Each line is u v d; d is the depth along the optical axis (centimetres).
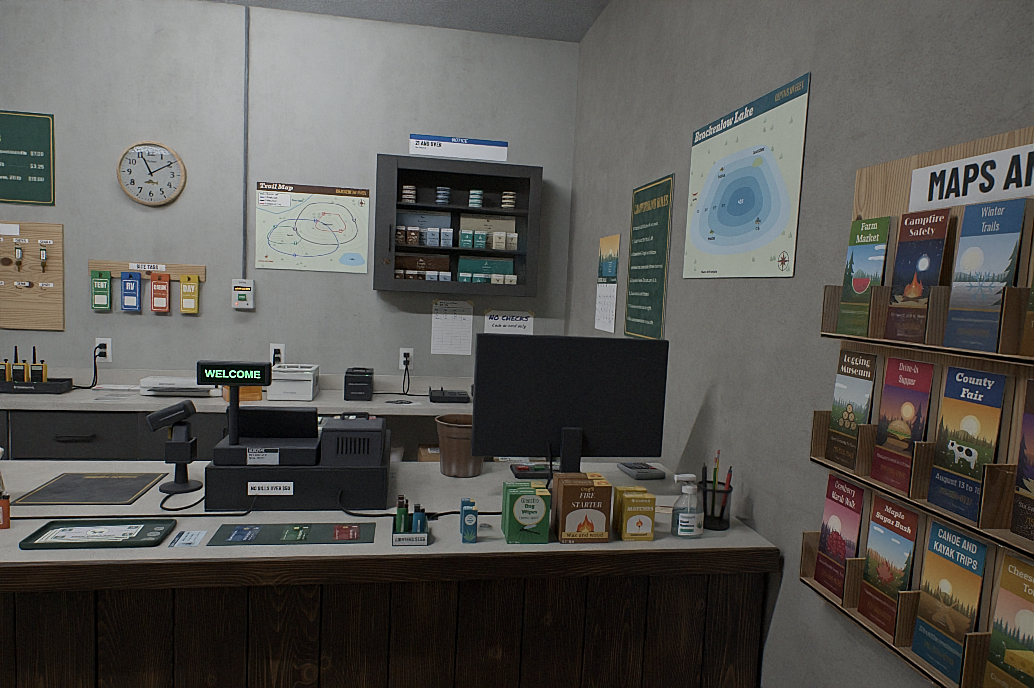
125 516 148.3
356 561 133.0
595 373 171.5
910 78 116.3
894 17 120.7
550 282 358.8
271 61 325.7
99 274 319.1
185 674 134.5
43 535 135.9
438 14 320.8
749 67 172.1
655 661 151.2
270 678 137.2
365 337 345.5
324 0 311.0
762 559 147.9
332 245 337.9
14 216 313.6
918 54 114.7
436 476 192.0
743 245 171.0
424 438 352.5
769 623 154.5
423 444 342.8
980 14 102.4
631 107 263.3
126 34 314.2
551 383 169.8
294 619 136.8
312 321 340.4
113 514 150.4
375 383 347.1
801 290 146.3
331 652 139.2
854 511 121.6
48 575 123.8
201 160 324.7
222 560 129.0
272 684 137.4
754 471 163.2
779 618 150.6
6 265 313.2
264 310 336.0
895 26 120.4
